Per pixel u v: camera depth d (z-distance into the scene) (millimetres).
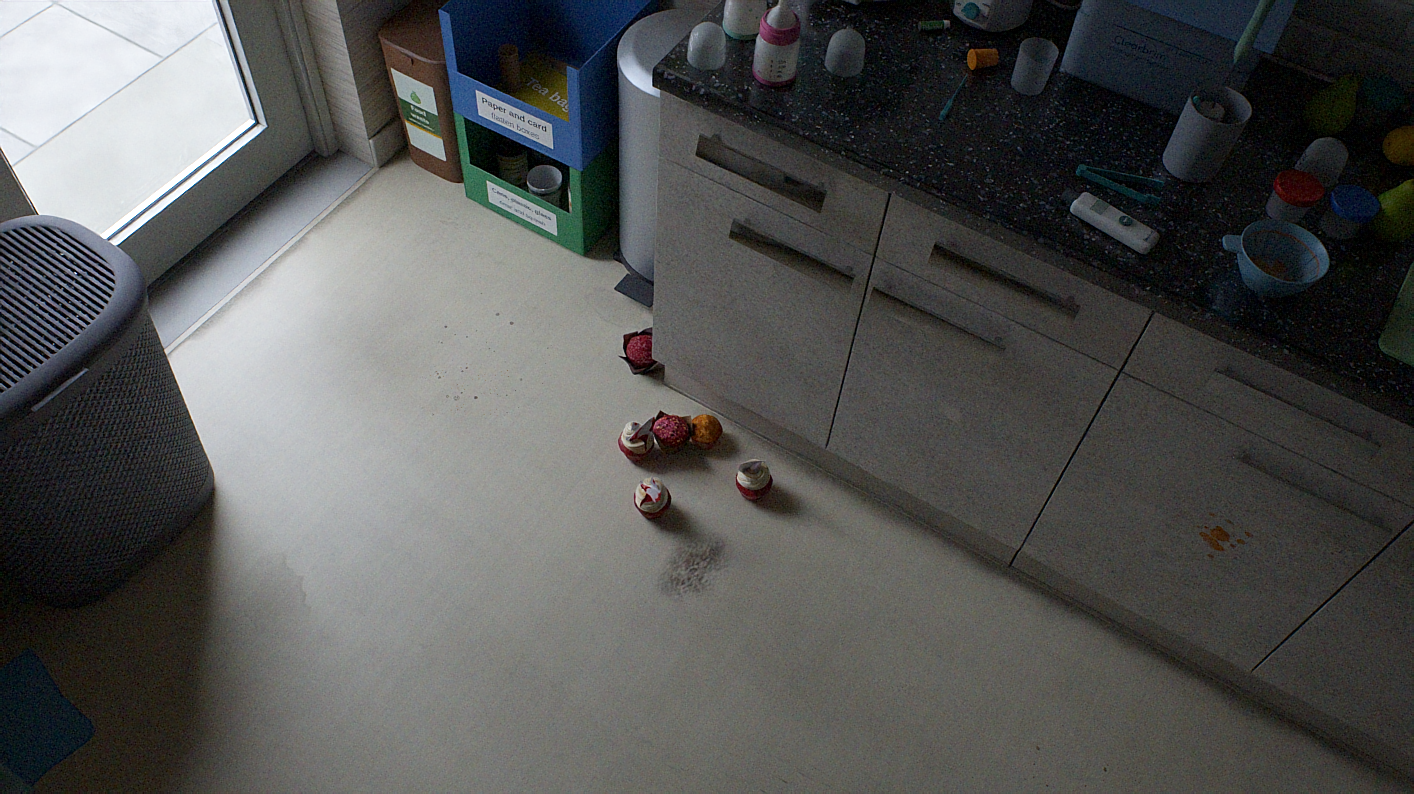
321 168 2942
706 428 2457
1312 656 1969
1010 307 1792
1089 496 1996
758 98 1795
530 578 2307
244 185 2807
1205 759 2151
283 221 2831
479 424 2514
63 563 2094
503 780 2075
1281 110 1832
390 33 2663
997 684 2219
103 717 2110
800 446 2473
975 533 2348
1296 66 1892
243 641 2204
